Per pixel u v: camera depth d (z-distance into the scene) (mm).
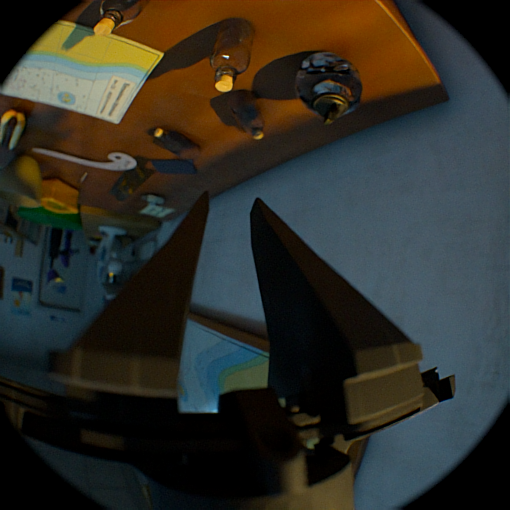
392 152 353
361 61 242
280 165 593
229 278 699
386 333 60
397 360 54
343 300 67
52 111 343
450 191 270
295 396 76
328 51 239
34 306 3668
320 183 480
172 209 1011
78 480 1343
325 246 448
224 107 379
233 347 591
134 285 55
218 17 202
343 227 421
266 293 98
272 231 91
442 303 263
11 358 3163
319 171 486
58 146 482
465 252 246
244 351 553
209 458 55
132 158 560
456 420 197
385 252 349
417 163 315
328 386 60
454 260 258
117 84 303
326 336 63
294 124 409
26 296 3582
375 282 355
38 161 550
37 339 3611
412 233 315
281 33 222
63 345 3929
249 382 519
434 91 248
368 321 62
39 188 544
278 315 89
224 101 363
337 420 53
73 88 290
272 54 258
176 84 322
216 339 662
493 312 200
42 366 3557
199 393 701
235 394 57
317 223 472
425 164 304
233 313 656
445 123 273
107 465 1791
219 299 727
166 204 950
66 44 196
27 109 314
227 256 727
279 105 363
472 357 209
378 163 375
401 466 229
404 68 230
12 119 282
